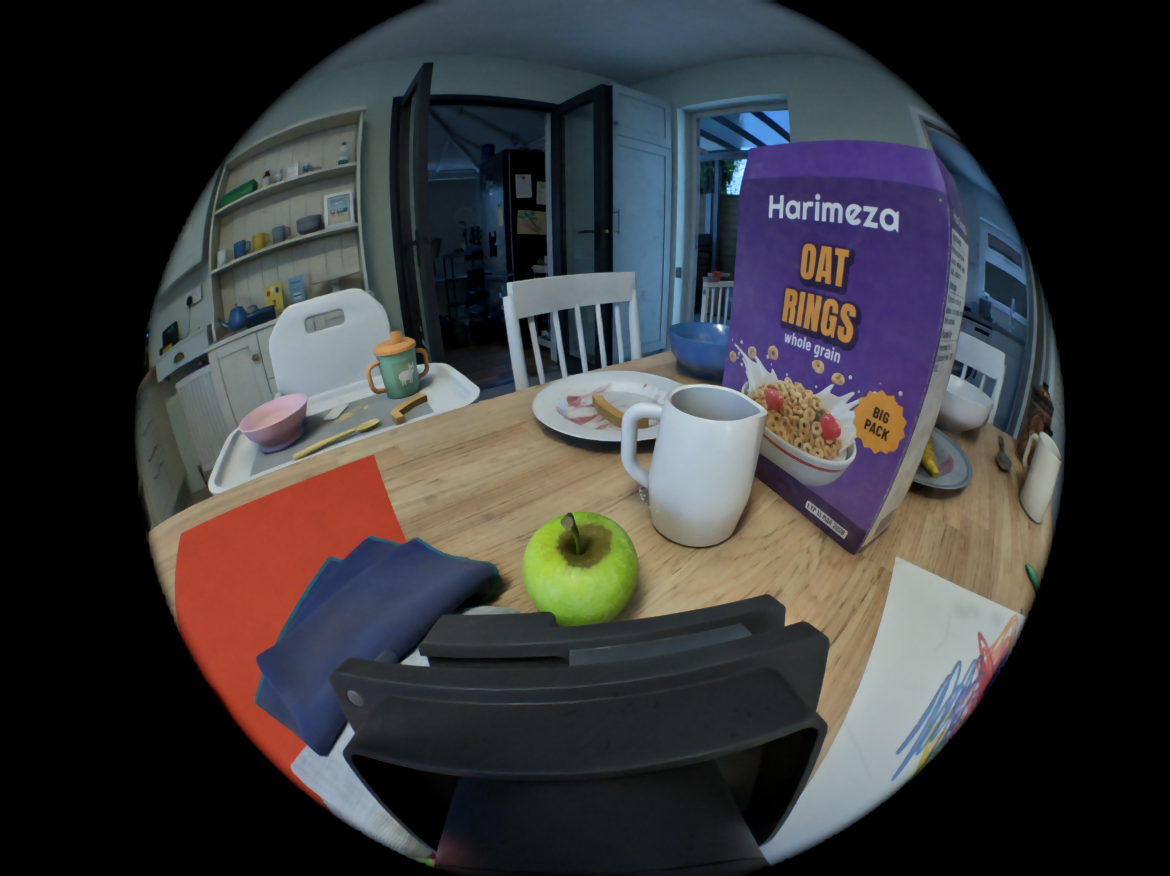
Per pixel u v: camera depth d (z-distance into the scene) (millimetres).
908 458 193
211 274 943
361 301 736
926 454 301
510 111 2657
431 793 52
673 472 233
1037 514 190
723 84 1586
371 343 782
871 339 193
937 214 119
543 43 1356
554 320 800
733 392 250
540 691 55
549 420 392
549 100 1849
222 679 97
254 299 1299
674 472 232
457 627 79
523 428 417
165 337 829
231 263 1017
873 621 179
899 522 257
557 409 424
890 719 114
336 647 153
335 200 1331
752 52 1248
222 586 173
